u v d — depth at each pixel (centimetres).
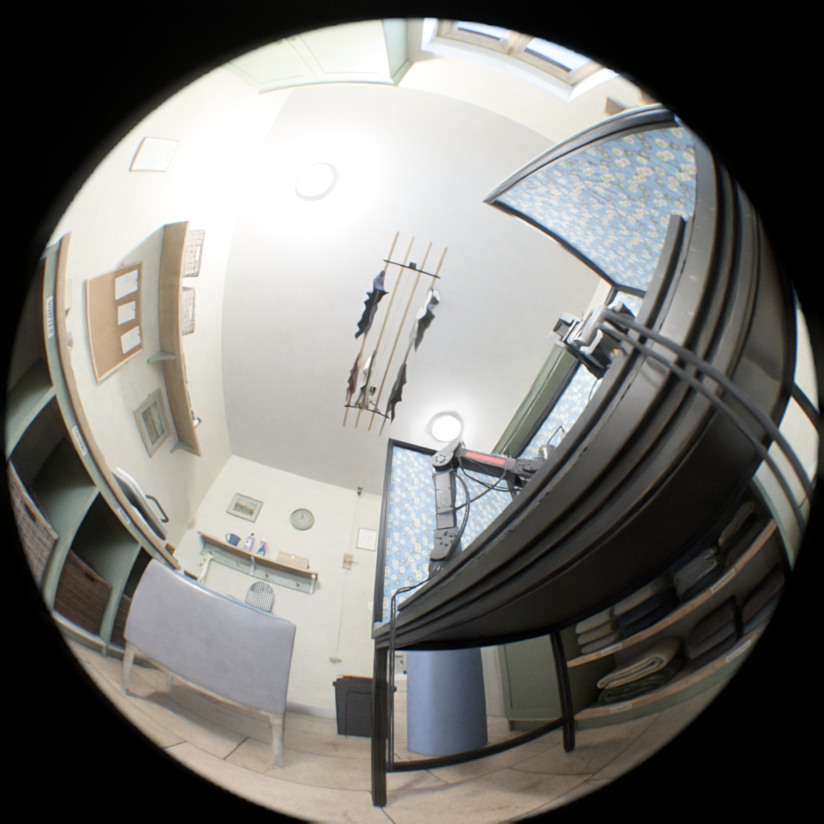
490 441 272.7
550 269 166.2
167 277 87.4
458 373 226.2
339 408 247.0
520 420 189.0
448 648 60.6
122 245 40.7
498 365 220.9
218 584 160.5
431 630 32.6
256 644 57.3
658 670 28.8
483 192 132.5
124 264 50.3
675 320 9.6
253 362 214.1
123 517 56.7
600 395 18.0
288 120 75.8
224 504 228.9
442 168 121.5
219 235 124.3
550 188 42.4
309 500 282.3
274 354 210.9
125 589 59.2
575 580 31.6
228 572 175.2
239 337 197.8
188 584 58.2
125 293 61.6
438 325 200.6
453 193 134.9
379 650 55.3
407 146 108.8
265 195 123.3
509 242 156.5
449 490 65.4
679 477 17.2
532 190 49.0
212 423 221.6
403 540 96.5
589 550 16.5
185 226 71.5
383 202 139.9
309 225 146.7
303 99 60.6
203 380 186.6
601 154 16.7
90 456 37.6
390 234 156.2
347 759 35.2
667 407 11.1
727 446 15.2
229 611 61.3
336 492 306.5
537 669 82.4
